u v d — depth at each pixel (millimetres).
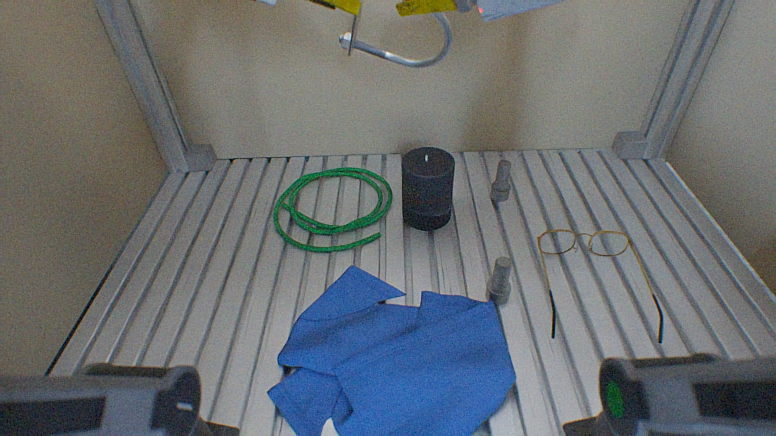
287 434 446
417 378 460
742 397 229
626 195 713
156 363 511
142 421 294
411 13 454
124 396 287
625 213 673
